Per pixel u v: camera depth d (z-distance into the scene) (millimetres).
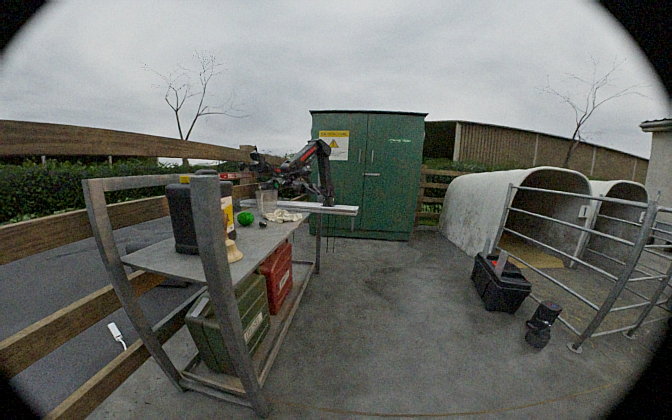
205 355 613
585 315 884
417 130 2176
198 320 564
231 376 633
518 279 1058
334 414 565
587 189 1381
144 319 489
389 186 2410
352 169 2424
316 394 656
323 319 1151
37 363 449
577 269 1549
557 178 1671
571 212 1628
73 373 494
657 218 1915
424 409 557
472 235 2122
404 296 1390
